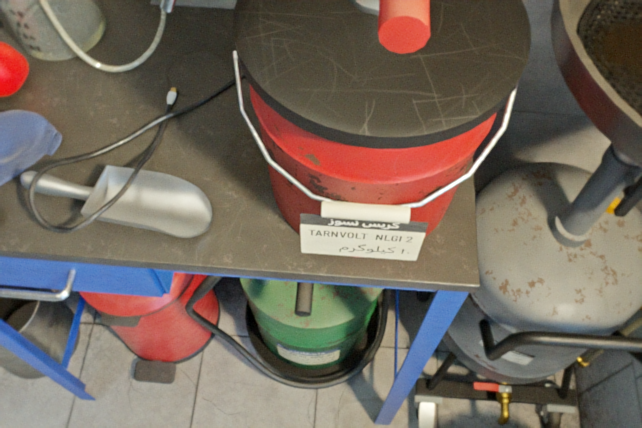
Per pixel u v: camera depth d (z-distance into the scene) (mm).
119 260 682
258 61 487
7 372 1470
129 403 1439
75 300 1563
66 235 694
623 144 509
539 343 799
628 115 483
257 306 1118
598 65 595
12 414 1422
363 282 683
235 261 681
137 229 699
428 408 1362
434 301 735
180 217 704
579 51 516
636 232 997
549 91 1087
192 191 712
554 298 941
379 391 1460
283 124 514
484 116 475
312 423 1422
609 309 943
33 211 670
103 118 776
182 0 876
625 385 1227
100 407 1433
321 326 1100
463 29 507
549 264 965
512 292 959
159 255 684
